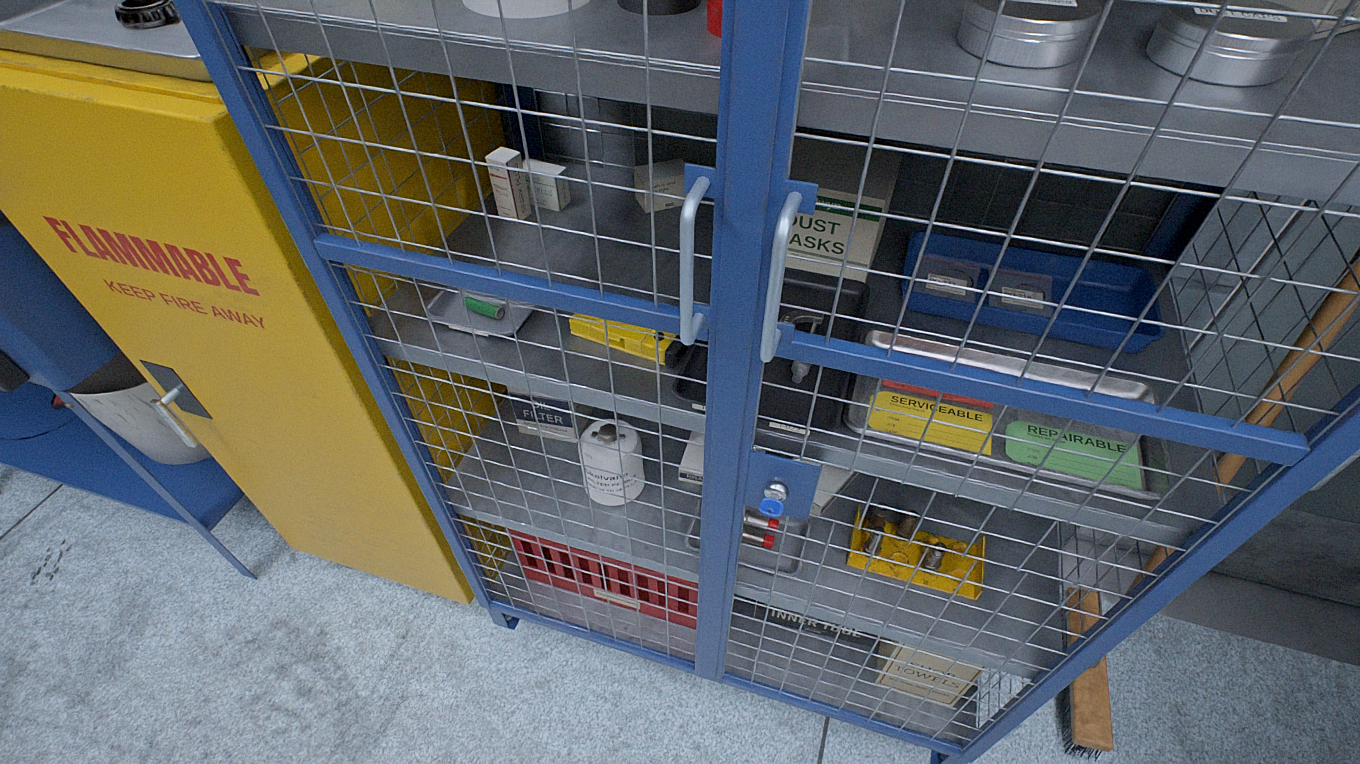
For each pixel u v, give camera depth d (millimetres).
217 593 1459
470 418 1179
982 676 1346
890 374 563
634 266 886
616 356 773
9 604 1440
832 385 741
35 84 668
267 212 700
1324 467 500
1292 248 405
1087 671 1254
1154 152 405
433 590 1378
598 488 1024
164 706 1302
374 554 1329
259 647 1380
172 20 760
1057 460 670
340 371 866
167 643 1385
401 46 507
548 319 816
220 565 1503
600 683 1335
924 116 430
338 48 525
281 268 746
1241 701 1315
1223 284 912
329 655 1370
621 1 523
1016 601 951
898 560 990
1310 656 1375
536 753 1249
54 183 761
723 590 930
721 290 547
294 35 529
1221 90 430
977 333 801
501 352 777
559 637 1397
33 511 1595
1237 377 1135
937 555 930
